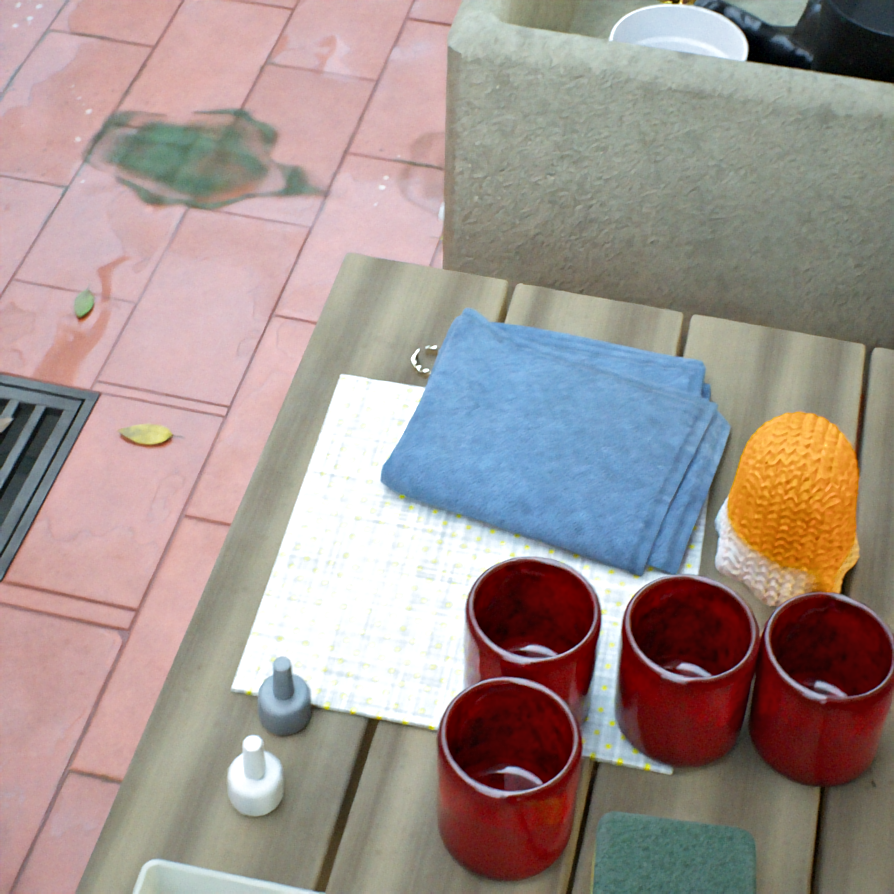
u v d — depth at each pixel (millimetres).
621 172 1204
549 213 1239
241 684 830
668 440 920
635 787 798
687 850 737
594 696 828
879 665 796
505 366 958
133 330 1927
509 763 795
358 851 773
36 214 2060
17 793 1522
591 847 776
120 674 1610
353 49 2305
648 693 775
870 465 938
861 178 1162
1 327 1926
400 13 2365
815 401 970
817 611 804
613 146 1193
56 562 1699
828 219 1187
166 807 786
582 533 881
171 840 775
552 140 1201
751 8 1545
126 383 1870
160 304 1956
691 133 1172
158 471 1783
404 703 824
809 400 971
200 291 1972
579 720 806
